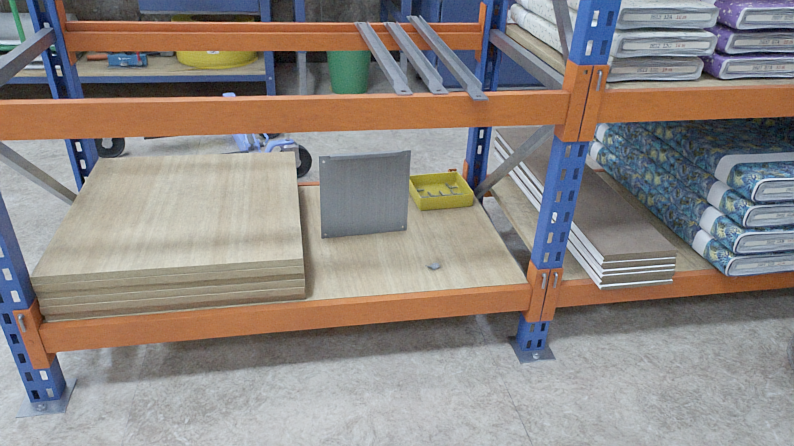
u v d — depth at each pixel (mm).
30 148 2301
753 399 1333
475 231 1534
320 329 1471
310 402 1270
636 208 1676
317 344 1425
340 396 1288
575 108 1113
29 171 1208
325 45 1505
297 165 2145
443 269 1381
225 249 1223
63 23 1386
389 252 1434
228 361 1365
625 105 1133
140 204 1367
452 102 1065
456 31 1568
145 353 1377
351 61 2884
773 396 1344
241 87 3030
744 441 1232
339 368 1359
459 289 1316
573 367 1394
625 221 1427
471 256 1433
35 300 1148
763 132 1507
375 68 3418
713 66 1213
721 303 1631
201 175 1505
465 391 1315
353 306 1263
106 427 1196
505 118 1101
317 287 1303
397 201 1473
